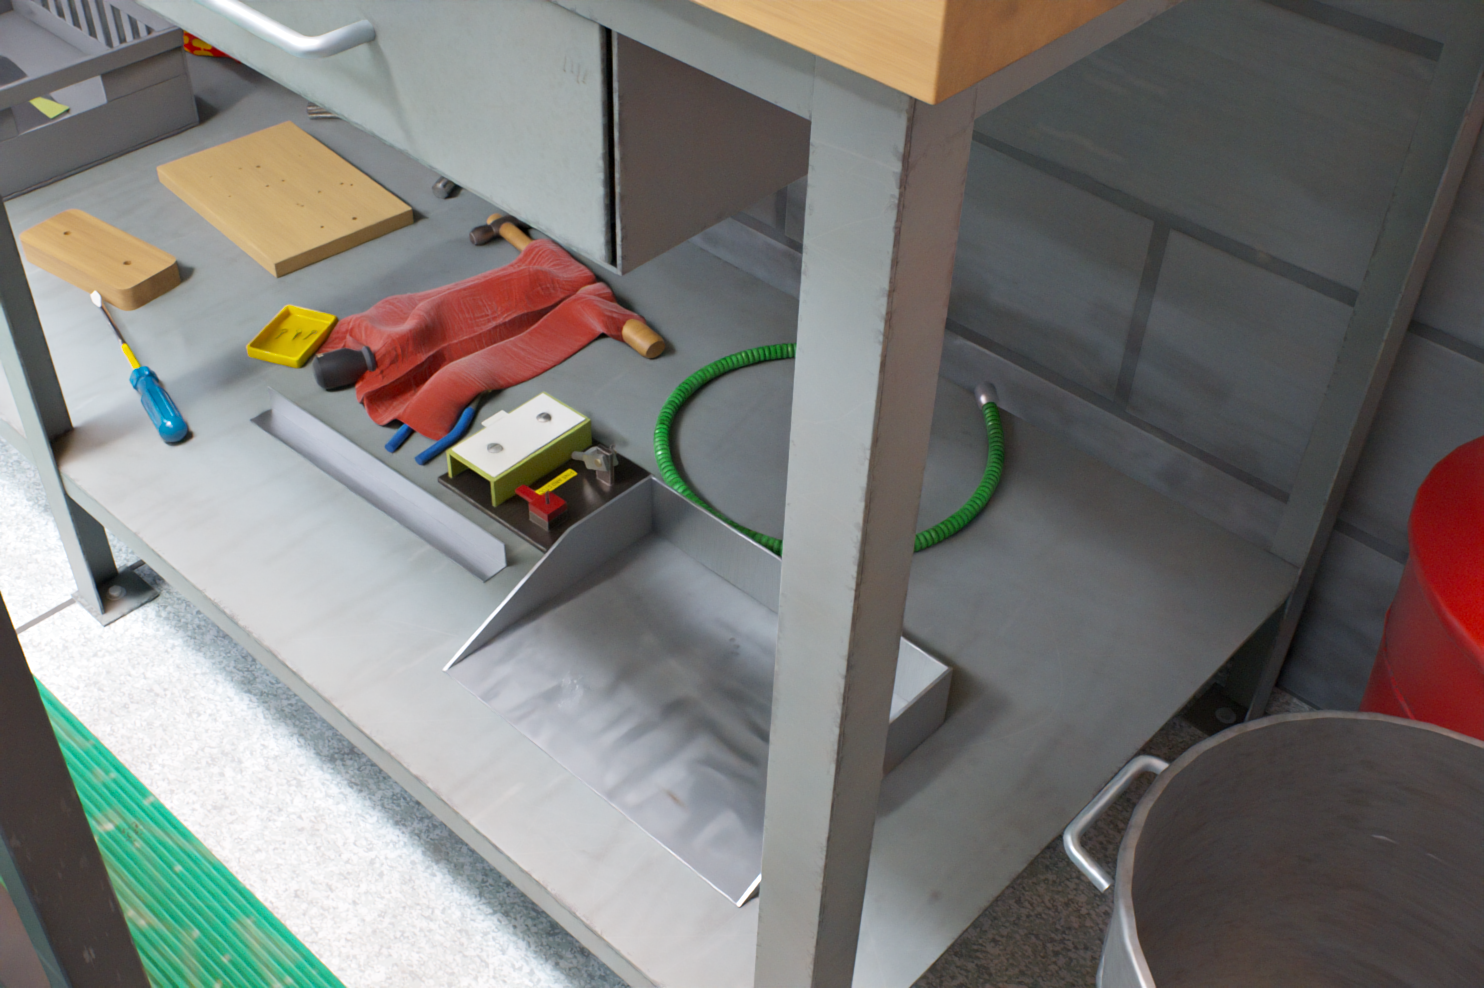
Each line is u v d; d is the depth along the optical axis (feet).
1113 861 4.307
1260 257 4.129
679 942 3.405
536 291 5.107
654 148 2.220
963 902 3.499
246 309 5.081
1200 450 4.564
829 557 2.194
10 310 4.286
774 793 2.601
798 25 1.633
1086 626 4.136
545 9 2.110
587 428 4.545
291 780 4.435
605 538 4.203
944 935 3.436
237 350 4.919
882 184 1.794
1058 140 4.380
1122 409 4.690
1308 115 3.845
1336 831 3.068
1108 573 4.285
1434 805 2.954
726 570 4.194
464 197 5.617
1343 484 4.053
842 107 1.780
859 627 2.258
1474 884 2.991
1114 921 2.699
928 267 1.913
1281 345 4.206
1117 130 4.235
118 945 2.561
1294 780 2.983
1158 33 4.016
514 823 3.624
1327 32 3.716
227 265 5.262
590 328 4.998
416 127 2.457
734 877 3.524
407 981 3.980
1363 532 4.316
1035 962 4.069
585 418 4.541
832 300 1.942
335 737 4.553
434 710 3.866
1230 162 4.050
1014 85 1.883
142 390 4.673
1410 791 2.960
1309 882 3.165
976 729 3.867
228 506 4.389
